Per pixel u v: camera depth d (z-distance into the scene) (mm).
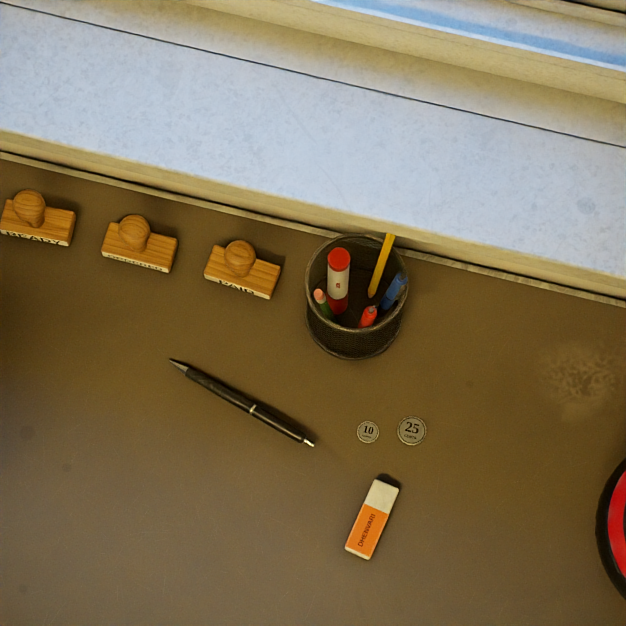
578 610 1352
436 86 1136
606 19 1103
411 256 1434
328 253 1363
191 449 1388
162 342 1413
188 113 1132
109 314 1420
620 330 1414
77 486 1381
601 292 1430
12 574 1362
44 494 1379
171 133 1128
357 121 1129
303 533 1369
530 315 1418
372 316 1278
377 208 1113
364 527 1359
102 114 1132
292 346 1412
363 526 1359
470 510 1374
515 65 1117
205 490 1379
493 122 1129
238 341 1413
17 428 1394
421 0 1113
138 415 1396
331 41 1145
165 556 1365
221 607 1354
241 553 1365
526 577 1359
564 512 1373
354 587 1358
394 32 1115
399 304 1319
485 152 1123
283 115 1131
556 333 1413
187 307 1421
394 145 1125
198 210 1444
